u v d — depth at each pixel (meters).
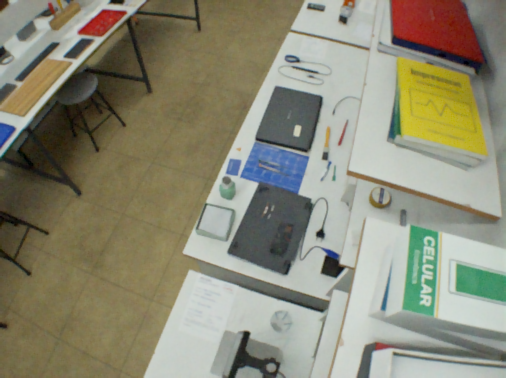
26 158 2.232
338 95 1.592
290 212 1.231
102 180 2.250
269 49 3.023
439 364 0.272
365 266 0.409
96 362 1.635
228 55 2.969
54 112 2.614
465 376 0.264
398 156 0.500
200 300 1.083
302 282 1.119
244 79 2.788
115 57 2.991
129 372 1.618
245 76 2.809
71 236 2.025
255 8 3.445
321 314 1.017
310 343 1.013
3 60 1.791
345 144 1.430
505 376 0.260
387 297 0.338
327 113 1.525
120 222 2.084
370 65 0.618
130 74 2.844
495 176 0.484
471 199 0.461
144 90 2.725
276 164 1.356
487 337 0.296
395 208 0.883
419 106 0.499
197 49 3.023
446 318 0.277
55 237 2.018
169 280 1.896
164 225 2.078
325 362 0.683
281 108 1.502
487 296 0.285
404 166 0.491
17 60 1.777
